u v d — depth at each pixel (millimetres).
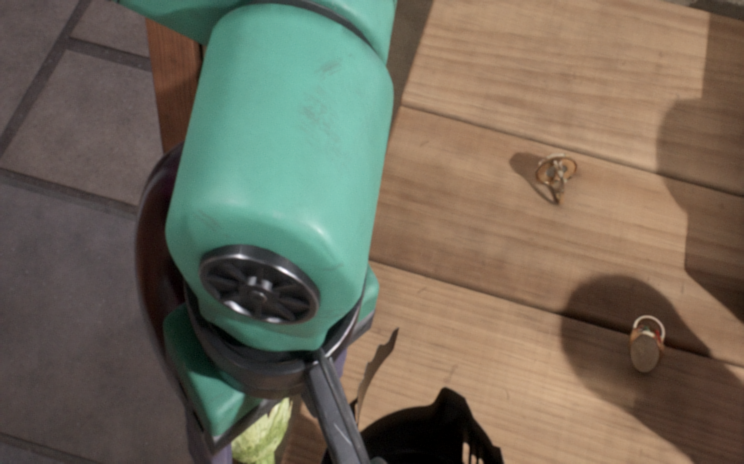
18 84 2063
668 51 981
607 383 795
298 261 390
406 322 814
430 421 667
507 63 962
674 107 945
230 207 379
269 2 414
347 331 466
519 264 848
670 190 895
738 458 769
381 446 675
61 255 1863
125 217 1918
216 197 380
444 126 919
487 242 857
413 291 829
